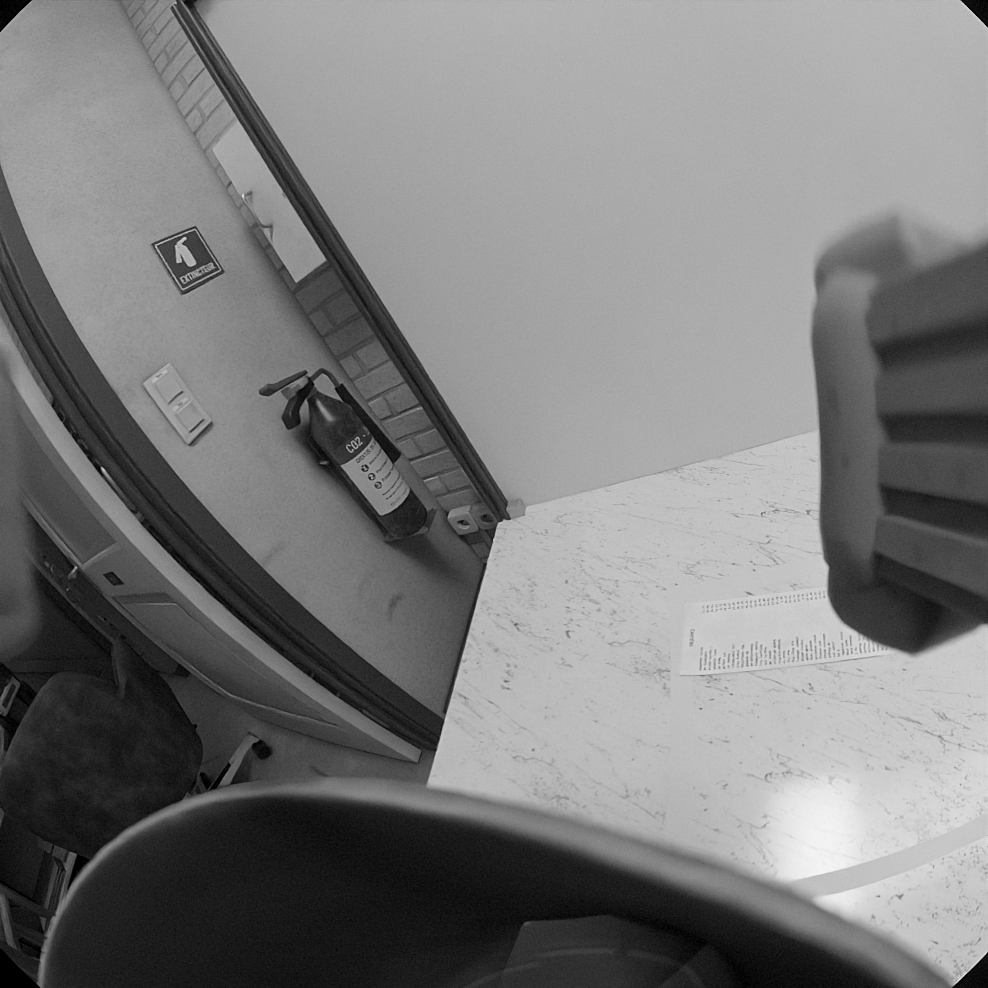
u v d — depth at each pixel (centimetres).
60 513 82.9
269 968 8.2
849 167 24.2
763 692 27.8
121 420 56.9
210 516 70.9
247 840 7.0
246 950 7.8
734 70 22.0
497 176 34.4
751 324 38.4
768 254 33.2
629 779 28.1
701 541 42.0
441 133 32.0
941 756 14.8
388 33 24.7
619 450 51.9
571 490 57.3
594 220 35.6
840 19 12.8
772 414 44.1
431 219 38.1
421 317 45.5
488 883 8.5
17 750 44.9
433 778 35.5
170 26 44.4
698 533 43.0
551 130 30.5
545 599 46.7
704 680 31.4
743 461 46.8
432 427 124.4
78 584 172.0
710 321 39.4
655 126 28.2
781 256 32.9
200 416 72.7
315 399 91.5
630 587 42.4
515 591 49.7
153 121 58.7
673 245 35.4
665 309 39.8
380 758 126.2
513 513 59.3
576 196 34.4
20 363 45.6
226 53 24.6
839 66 17.1
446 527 143.1
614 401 47.9
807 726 23.7
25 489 87.5
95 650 222.6
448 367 49.0
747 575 36.3
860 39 13.4
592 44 23.8
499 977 12.1
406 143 33.0
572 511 55.4
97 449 56.4
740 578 36.5
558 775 31.0
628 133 29.3
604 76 25.9
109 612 186.6
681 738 28.6
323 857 7.6
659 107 26.8
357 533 107.3
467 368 48.7
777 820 19.8
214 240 80.0
